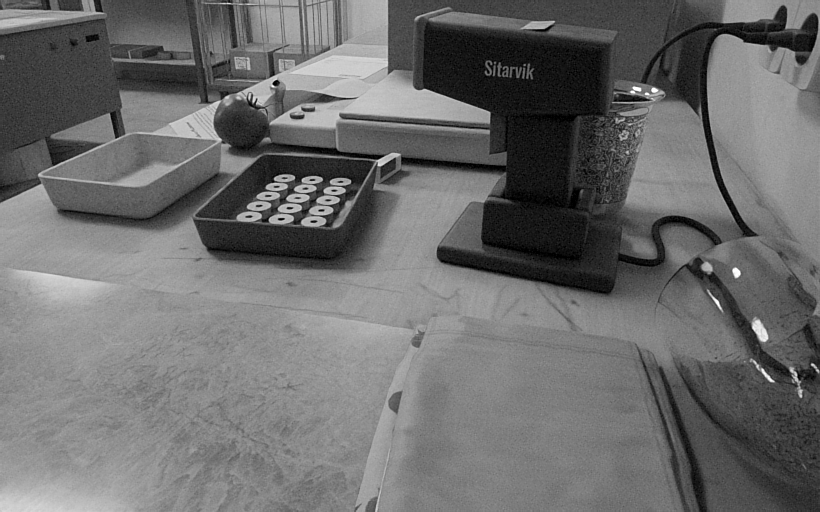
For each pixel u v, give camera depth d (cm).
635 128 46.2
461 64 38.9
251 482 26.2
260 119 66.5
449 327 34.6
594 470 25.2
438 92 40.6
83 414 29.9
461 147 61.8
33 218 51.3
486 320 35.2
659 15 86.0
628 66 90.1
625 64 90.0
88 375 32.6
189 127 76.4
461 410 28.3
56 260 44.6
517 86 38.2
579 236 41.1
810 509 25.3
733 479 26.7
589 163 47.6
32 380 32.2
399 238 48.2
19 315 37.8
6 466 26.9
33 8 630.1
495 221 43.0
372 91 72.7
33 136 249.7
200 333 36.2
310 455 27.6
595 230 46.5
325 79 103.9
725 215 52.6
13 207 53.4
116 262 44.3
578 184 45.6
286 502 25.3
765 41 46.5
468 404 28.8
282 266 43.9
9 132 238.1
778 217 52.3
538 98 38.0
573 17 88.7
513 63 37.6
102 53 282.7
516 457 25.8
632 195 56.7
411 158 66.1
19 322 37.1
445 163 64.6
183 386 31.8
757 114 66.5
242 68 430.1
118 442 28.3
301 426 29.3
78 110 272.4
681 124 79.2
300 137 67.1
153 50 461.4
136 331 36.3
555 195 42.0
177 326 36.8
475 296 40.3
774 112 61.8
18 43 237.1
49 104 255.8
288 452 27.8
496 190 44.4
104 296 39.9
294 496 25.6
